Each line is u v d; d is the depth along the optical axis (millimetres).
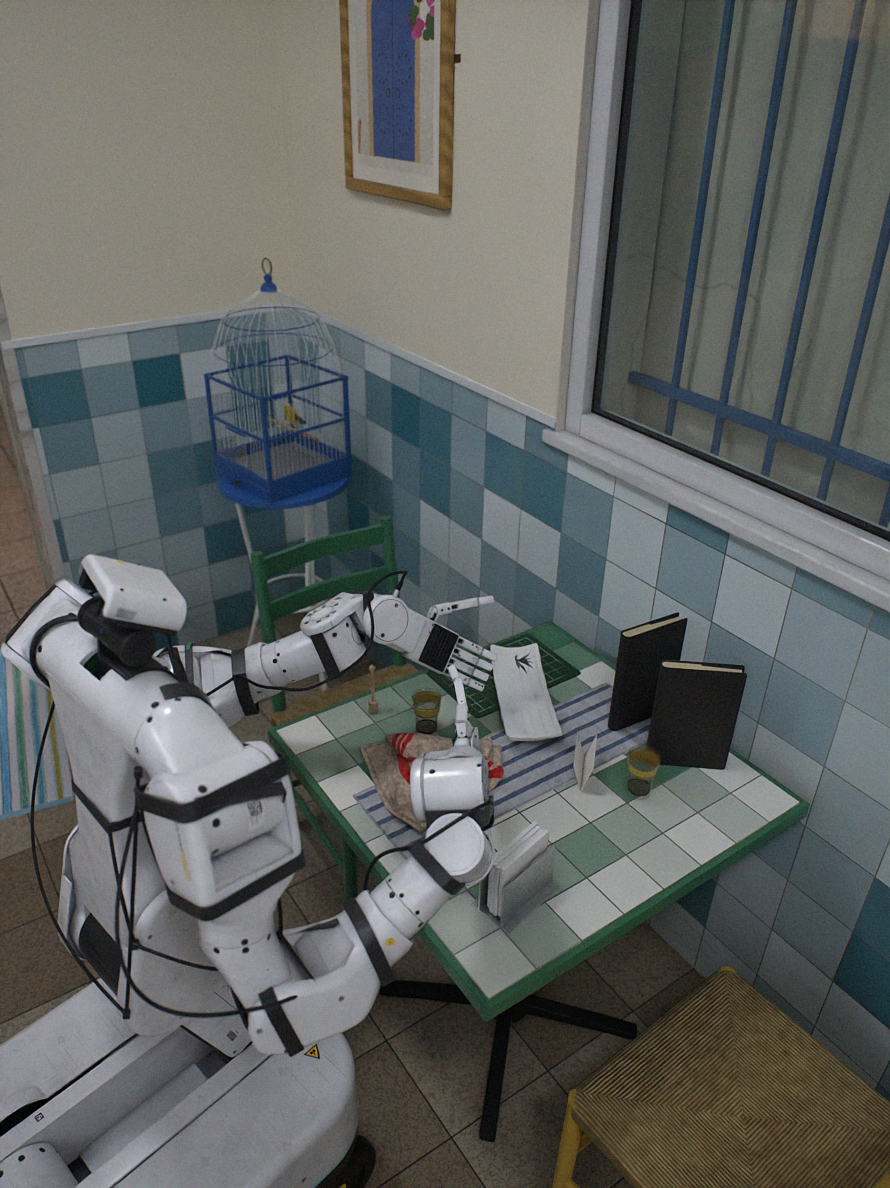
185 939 1205
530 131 1753
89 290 2491
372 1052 1889
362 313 2516
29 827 2428
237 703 1469
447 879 1087
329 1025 1042
